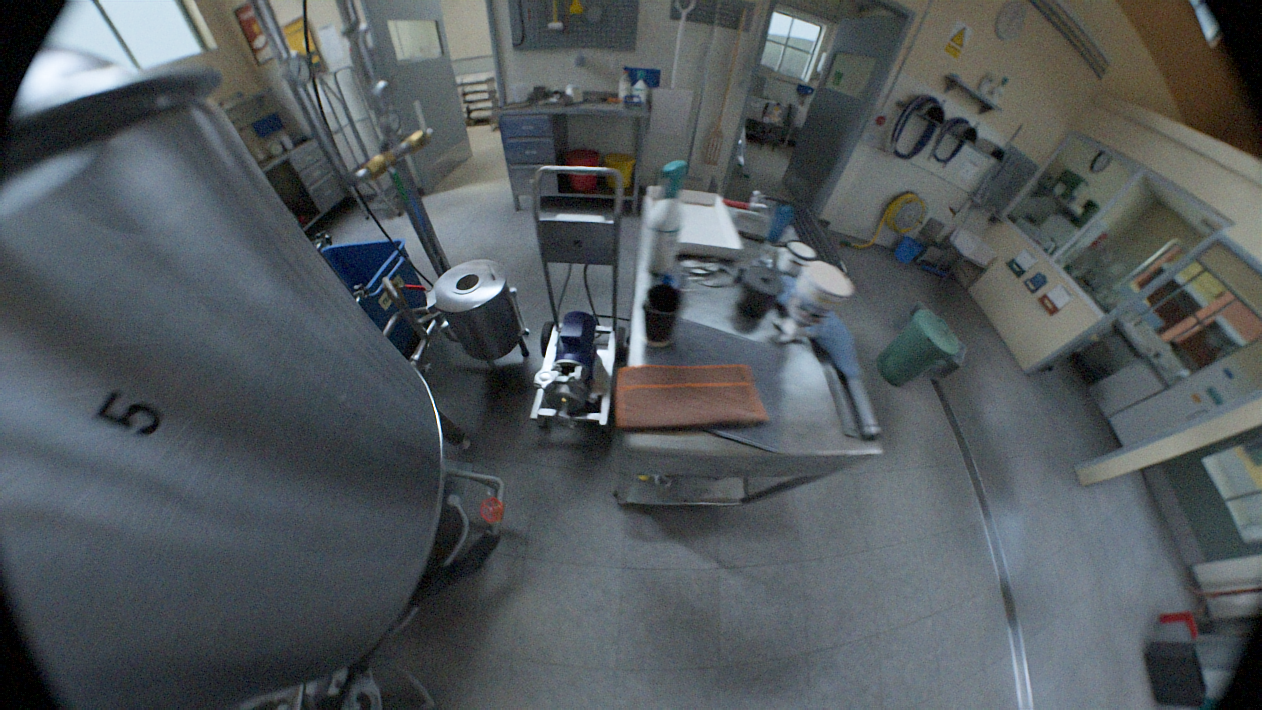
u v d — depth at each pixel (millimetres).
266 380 250
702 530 1124
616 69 1761
